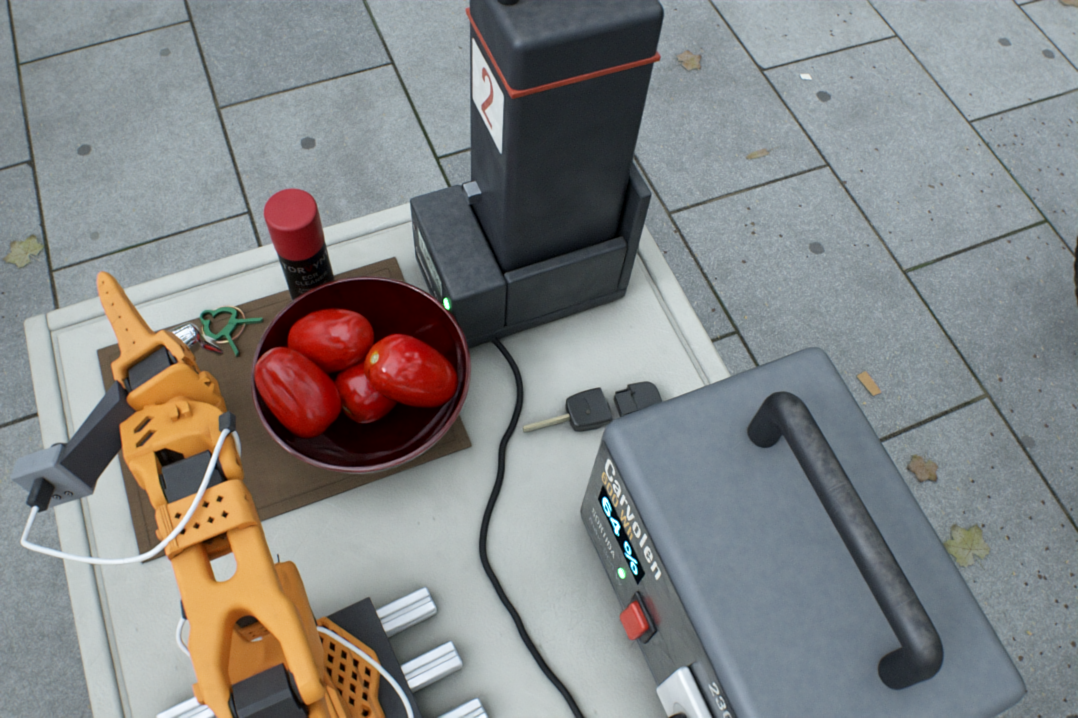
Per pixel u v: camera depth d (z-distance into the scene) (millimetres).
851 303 1775
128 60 1970
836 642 540
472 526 757
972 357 1733
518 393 813
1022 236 1888
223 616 480
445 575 736
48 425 775
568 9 571
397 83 1980
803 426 544
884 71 2101
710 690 558
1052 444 1652
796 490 586
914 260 1836
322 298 774
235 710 459
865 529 514
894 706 524
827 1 2208
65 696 1336
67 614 1395
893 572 503
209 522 499
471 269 764
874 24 2179
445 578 735
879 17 2193
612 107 640
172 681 681
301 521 750
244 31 2032
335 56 2009
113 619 700
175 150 1854
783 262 1812
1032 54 2172
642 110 658
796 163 1941
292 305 756
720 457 594
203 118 1900
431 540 749
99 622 699
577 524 764
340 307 786
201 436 537
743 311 1749
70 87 1923
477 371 827
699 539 567
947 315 1776
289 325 763
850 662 535
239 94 1938
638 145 1935
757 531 571
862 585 558
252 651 520
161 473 525
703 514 575
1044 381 1717
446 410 753
